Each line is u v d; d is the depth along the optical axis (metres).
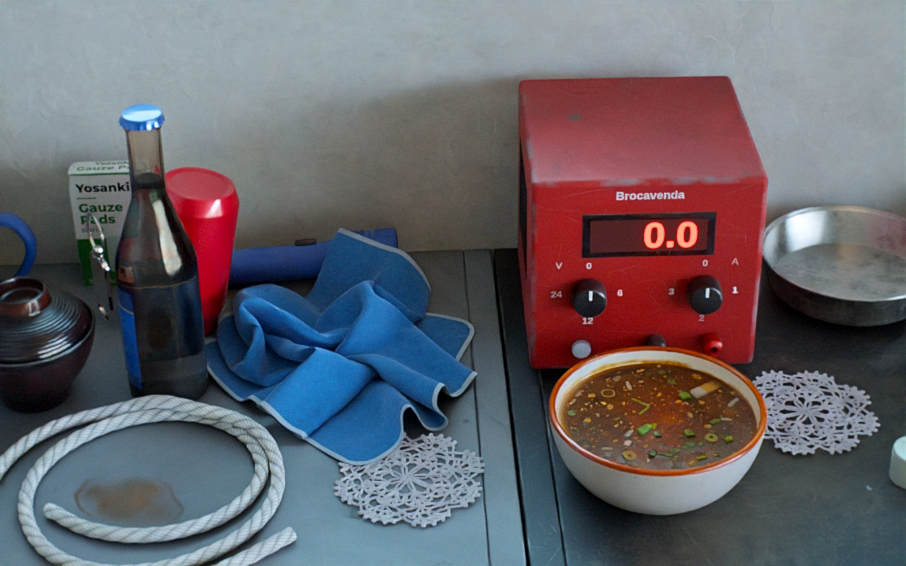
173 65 1.384
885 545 1.143
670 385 1.227
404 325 1.336
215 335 1.368
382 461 1.224
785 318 1.381
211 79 1.392
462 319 1.382
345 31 1.376
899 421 1.261
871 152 1.456
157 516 1.176
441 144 1.432
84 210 1.394
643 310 1.278
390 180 1.447
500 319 1.402
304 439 1.249
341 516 1.175
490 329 1.372
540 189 1.223
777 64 1.410
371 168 1.440
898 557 1.132
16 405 1.275
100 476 1.214
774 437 1.242
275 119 1.413
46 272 1.452
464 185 1.453
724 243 1.251
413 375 1.266
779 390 1.294
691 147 1.265
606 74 1.407
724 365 1.228
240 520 1.172
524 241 1.330
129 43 1.372
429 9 1.370
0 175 1.426
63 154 1.419
